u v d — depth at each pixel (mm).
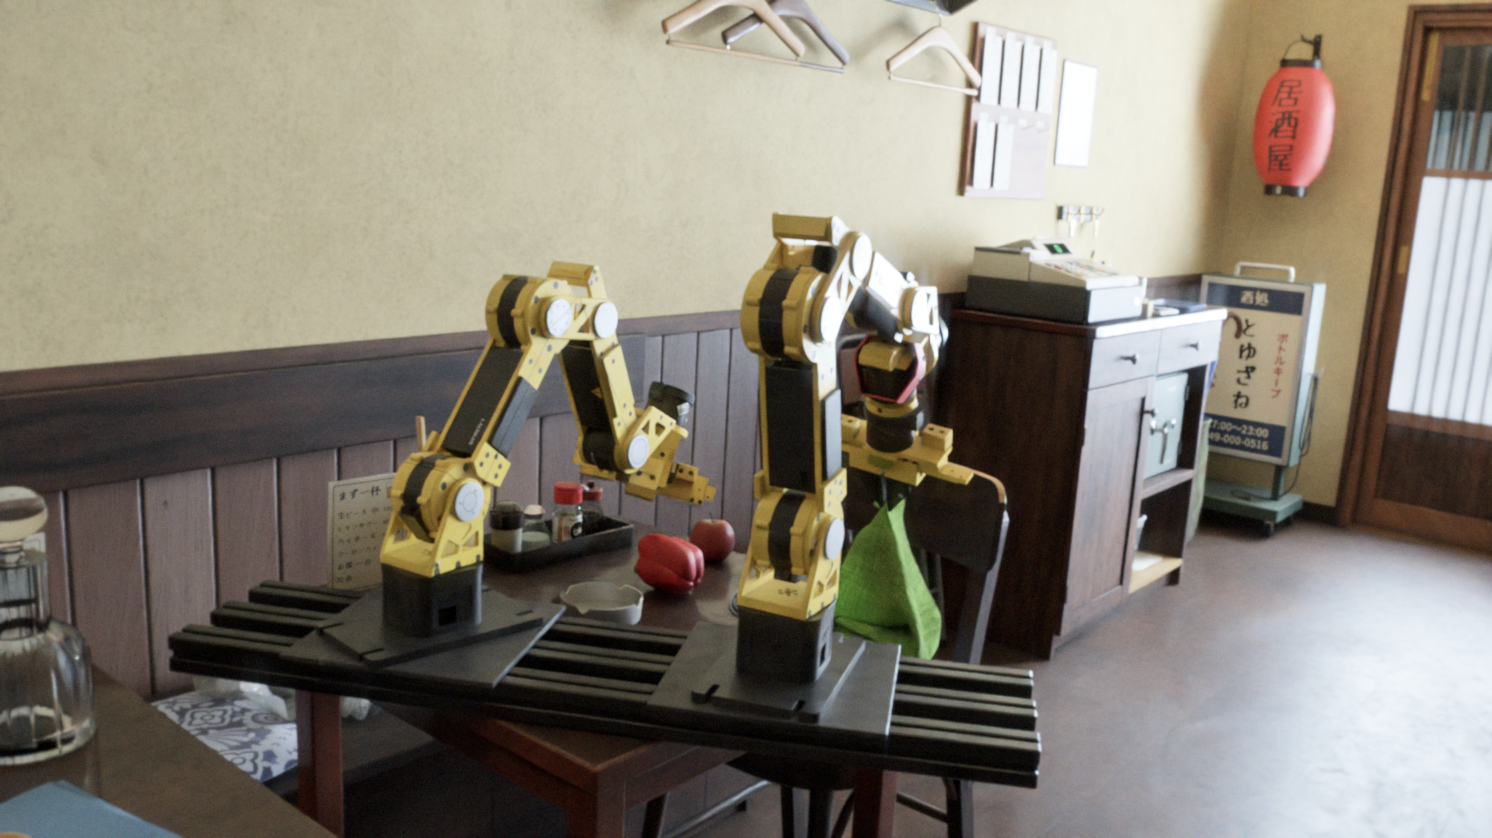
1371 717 3020
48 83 1575
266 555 1940
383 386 2028
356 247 1968
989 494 1887
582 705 1200
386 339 2033
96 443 1685
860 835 1627
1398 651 3477
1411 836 2452
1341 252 4660
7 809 992
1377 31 4478
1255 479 4980
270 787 1586
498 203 2168
